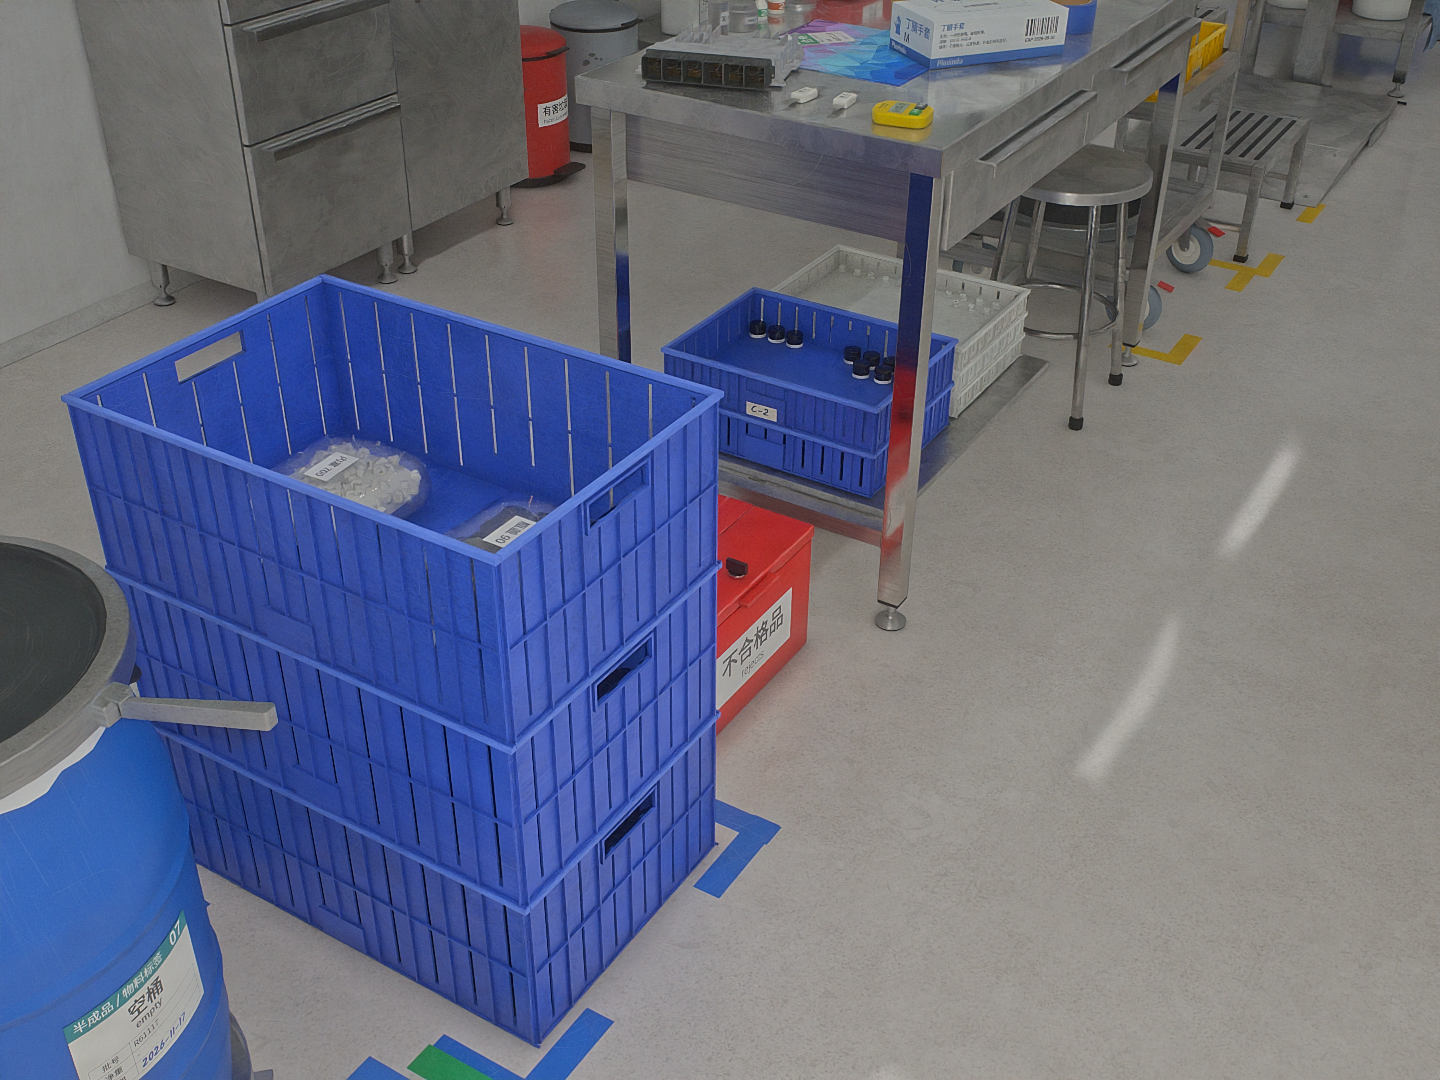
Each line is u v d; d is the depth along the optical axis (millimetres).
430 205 3592
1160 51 2647
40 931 1215
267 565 1620
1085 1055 1784
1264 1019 1831
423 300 3539
